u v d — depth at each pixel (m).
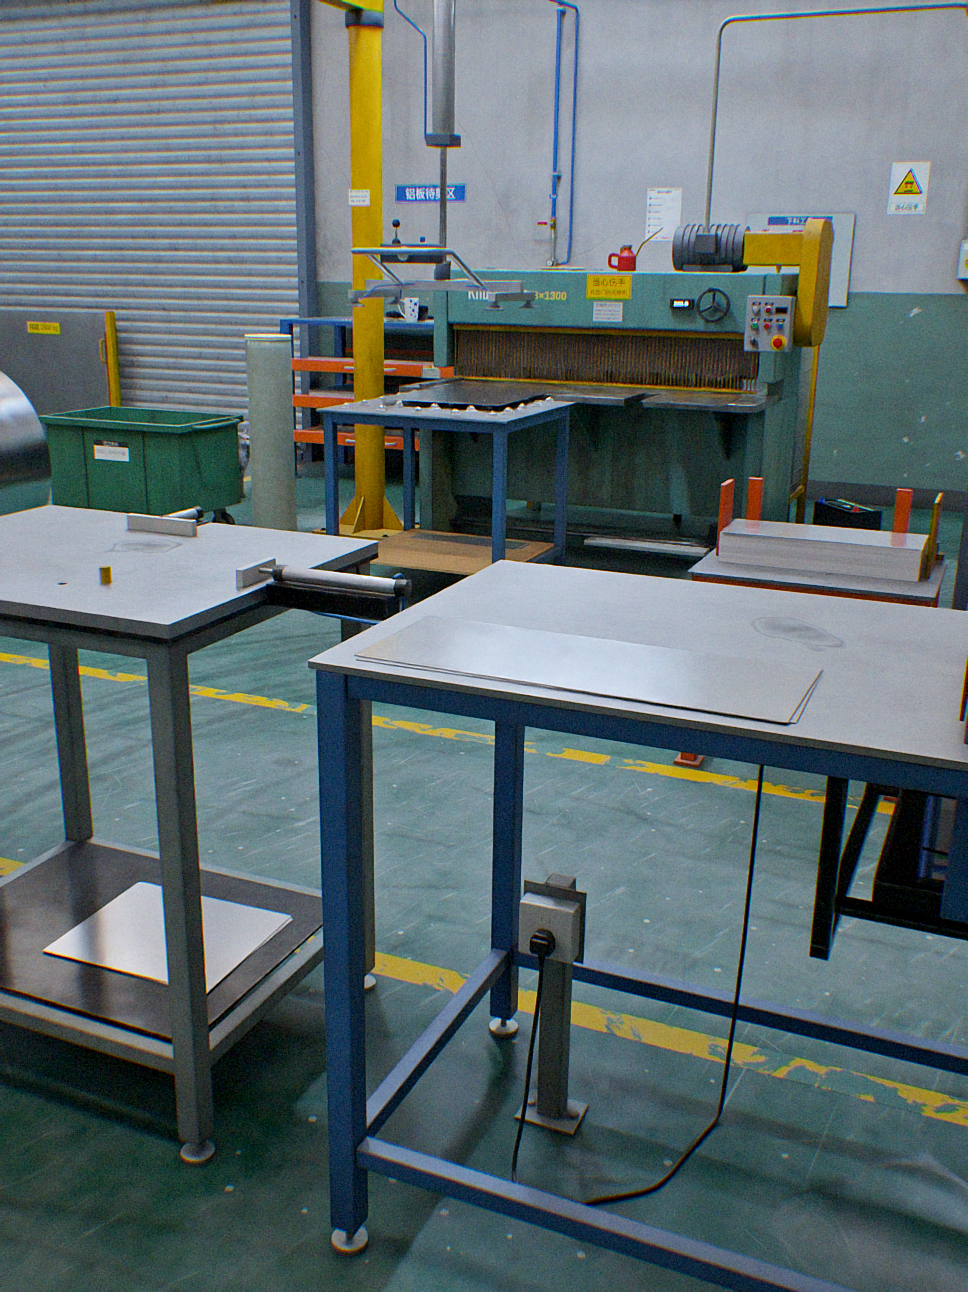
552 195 7.529
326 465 4.897
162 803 1.727
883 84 6.722
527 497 5.853
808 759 1.277
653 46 7.143
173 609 1.696
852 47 6.735
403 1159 1.655
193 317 8.763
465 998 2.021
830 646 1.574
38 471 4.879
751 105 7.015
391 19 7.720
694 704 1.346
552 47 7.372
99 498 5.983
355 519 6.441
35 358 9.292
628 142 7.339
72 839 2.554
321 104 8.052
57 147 8.890
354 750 1.525
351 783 1.529
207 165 8.435
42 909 2.270
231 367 8.731
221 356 8.741
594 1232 1.549
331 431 4.848
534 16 7.367
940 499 3.238
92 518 2.290
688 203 7.292
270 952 2.138
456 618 1.677
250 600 1.796
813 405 6.322
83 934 2.180
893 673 1.471
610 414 5.586
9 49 8.852
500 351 5.708
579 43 7.304
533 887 1.891
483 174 7.741
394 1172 1.658
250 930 2.200
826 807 1.298
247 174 8.332
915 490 7.200
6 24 8.822
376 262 4.634
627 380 5.505
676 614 1.710
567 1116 2.003
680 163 7.251
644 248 7.462
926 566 3.225
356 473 6.308
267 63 8.085
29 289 9.276
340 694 1.485
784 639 1.601
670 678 1.430
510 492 5.882
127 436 5.820
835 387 7.230
